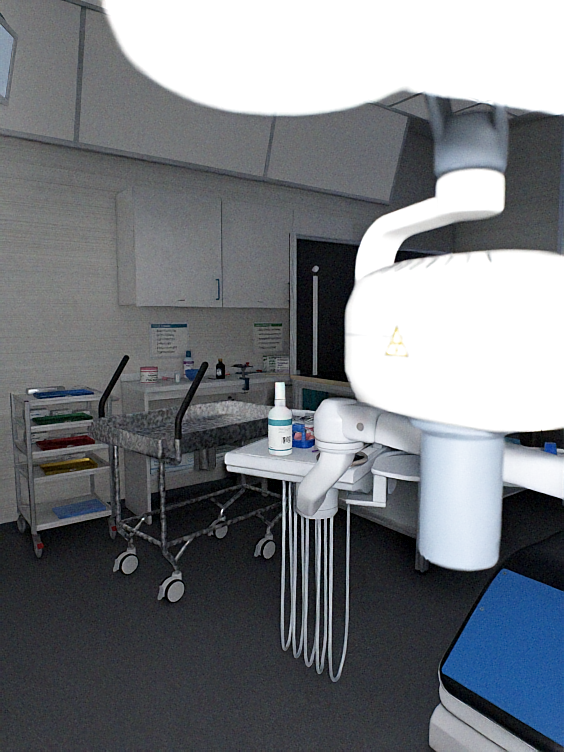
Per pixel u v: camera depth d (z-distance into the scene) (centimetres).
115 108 322.9
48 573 264.3
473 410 35.5
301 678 186.5
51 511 306.4
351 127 428.5
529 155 478.2
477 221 525.1
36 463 310.0
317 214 398.2
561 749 114.7
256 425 257.4
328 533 315.2
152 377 337.1
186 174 366.6
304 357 342.8
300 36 10.4
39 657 197.5
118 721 165.7
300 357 340.8
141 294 321.4
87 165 326.6
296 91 13.0
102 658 197.4
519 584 151.2
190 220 336.6
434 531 43.2
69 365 330.3
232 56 11.2
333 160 430.6
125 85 321.2
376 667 192.3
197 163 366.1
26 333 313.8
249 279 366.8
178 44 10.7
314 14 9.7
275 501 371.2
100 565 273.5
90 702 174.0
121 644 206.2
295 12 9.6
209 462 268.1
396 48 10.9
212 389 348.6
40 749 154.1
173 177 361.1
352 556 284.2
